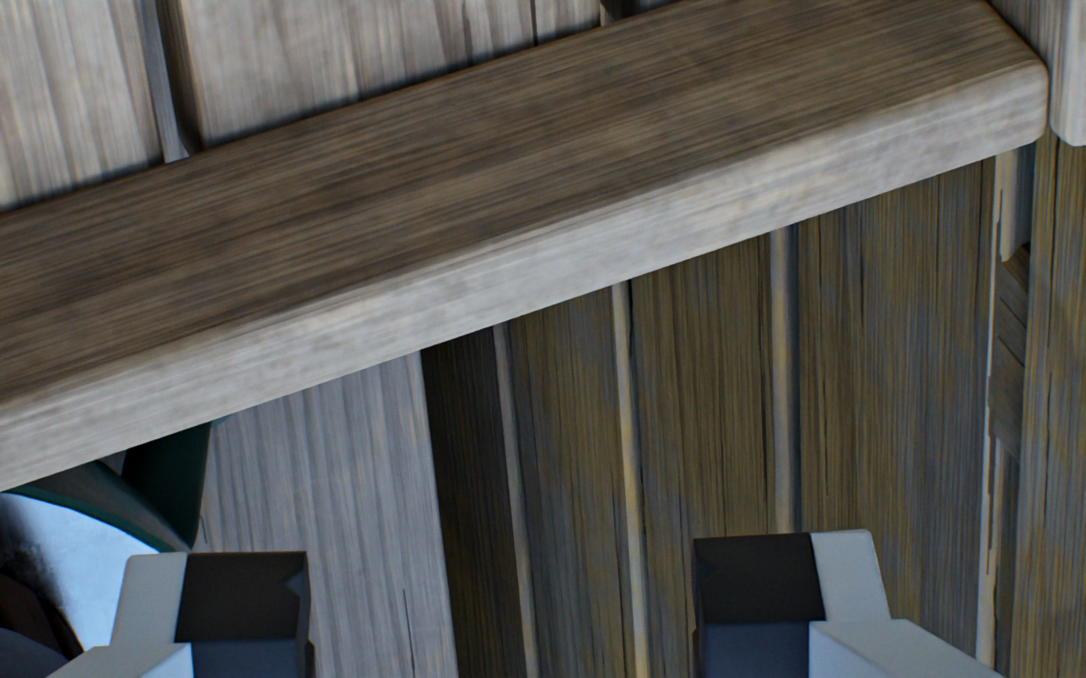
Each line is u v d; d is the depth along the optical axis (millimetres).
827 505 1000
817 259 939
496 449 1366
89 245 537
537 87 562
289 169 549
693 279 1051
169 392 519
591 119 554
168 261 533
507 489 1370
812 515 1016
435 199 541
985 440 865
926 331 879
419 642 1298
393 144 552
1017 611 882
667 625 1209
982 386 855
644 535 1220
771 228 554
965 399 869
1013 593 906
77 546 1000
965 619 921
